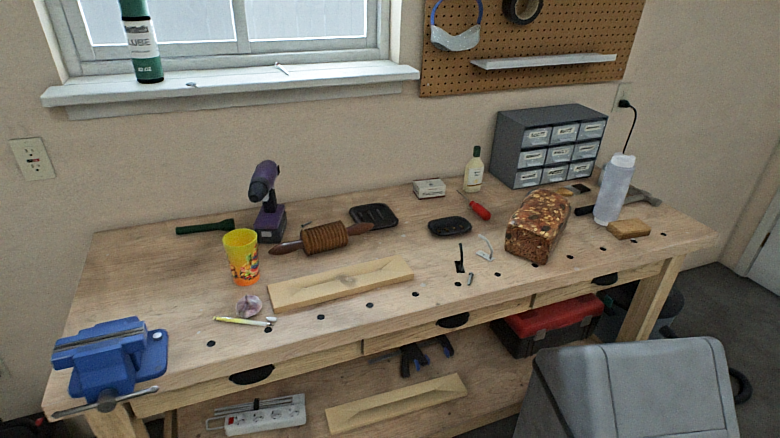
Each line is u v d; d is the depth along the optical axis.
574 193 1.576
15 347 1.404
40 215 1.239
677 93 1.909
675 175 2.190
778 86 2.134
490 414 1.579
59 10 1.101
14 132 1.121
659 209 1.515
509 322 1.734
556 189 1.621
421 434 1.475
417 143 1.564
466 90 1.502
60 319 1.412
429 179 1.562
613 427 0.979
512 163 1.578
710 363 1.028
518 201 1.537
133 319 0.916
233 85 1.158
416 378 1.666
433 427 1.498
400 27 1.340
